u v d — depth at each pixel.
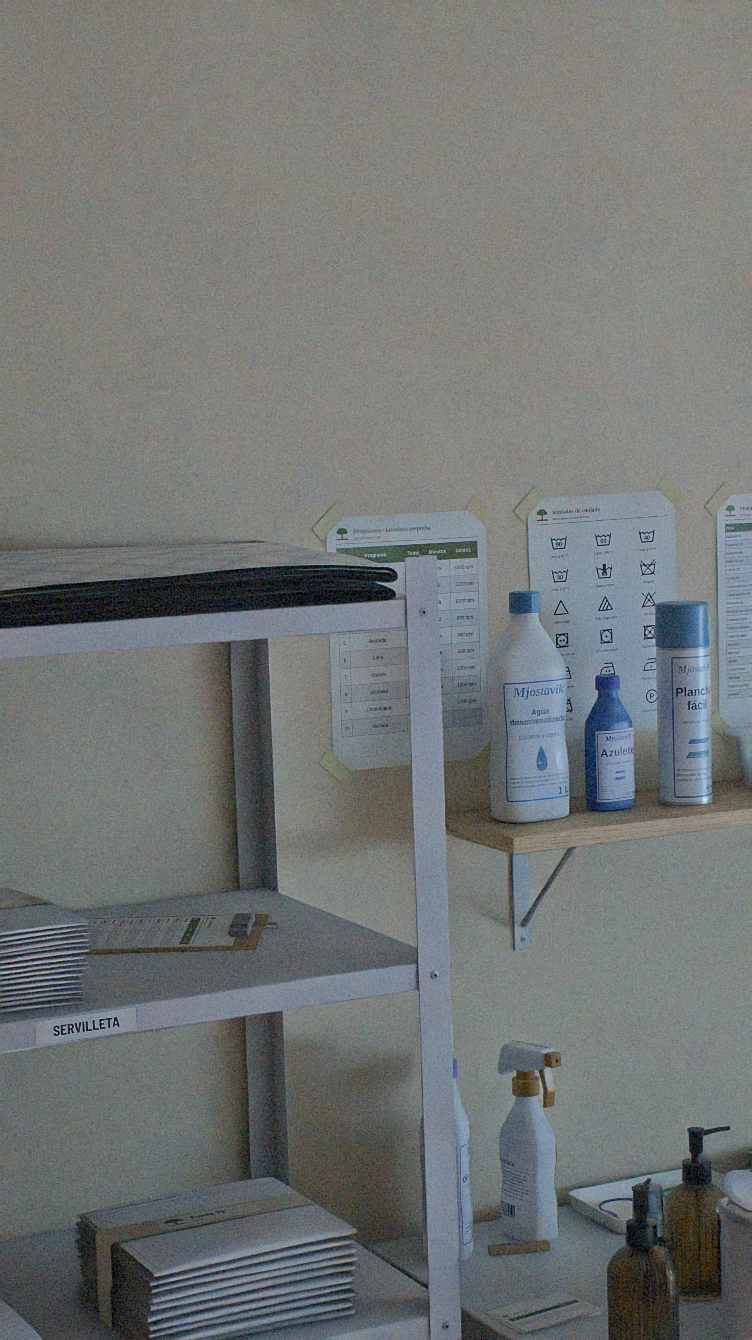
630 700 3.056
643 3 2.982
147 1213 2.537
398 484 2.890
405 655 2.912
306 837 2.876
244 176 2.772
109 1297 2.461
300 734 2.861
